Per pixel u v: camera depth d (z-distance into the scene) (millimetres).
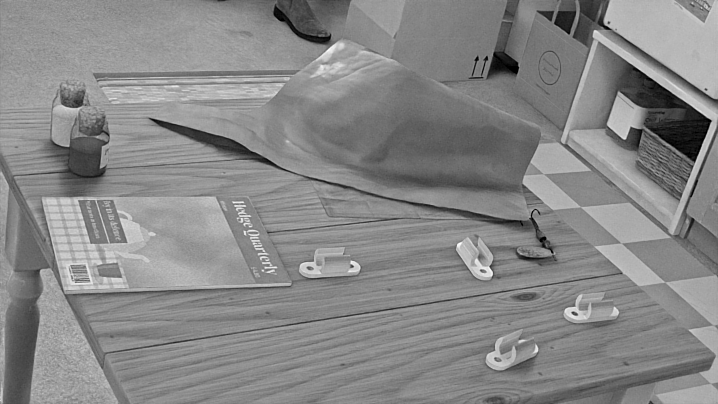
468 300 1258
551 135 3582
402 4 3588
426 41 3647
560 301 1295
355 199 1396
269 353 1106
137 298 1138
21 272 1468
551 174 3340
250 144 1432
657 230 3175
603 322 1276
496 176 1510
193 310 1140
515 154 1508
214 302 1159
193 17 3803
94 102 3143
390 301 1225
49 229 1204
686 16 3065
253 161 1428
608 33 3374
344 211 1367
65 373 2177
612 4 3308
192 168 1382
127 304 1127
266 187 1379
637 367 1215
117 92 3213
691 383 2573
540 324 1247
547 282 1325
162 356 1070
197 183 1354
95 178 1316
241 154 1437
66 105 1341
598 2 4076
